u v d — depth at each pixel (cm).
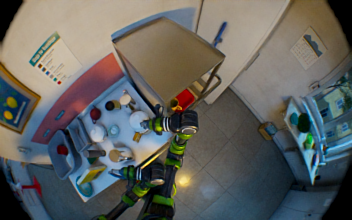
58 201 89.9
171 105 93.5
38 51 20.2
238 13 55.9
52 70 34.2
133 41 50.0
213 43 96.7
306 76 66.3
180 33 53.3
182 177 145.2
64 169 55.8
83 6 25.3
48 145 51.7
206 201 131.6
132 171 43.4
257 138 168.3
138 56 46.4
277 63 95.7
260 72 126.2
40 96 33.8
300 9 27.8
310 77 61.4
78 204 104.2
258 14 44.8
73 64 44.3
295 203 73.1
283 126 131.7
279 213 89.7
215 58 48.2
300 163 103.7
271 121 153.9
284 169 144.6
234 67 96.5
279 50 83.3
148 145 75.0
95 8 30.9
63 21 22.9
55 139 57.4
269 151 159.8
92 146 70.9
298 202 67.4
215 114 179.9
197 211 125.0
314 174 57.3
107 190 127.8
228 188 139.0
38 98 32.0
